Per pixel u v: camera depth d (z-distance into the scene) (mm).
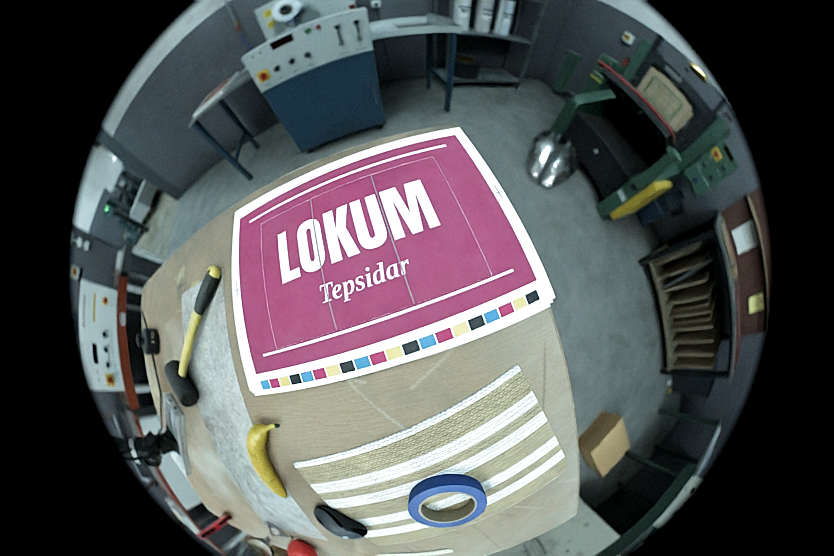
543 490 167
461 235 248
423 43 1247
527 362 229
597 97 848
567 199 1260
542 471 177
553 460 181
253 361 211
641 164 902
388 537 144
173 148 882
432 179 269
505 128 1443
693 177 403
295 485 175
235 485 150
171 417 150
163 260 809
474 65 1338
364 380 229
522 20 896
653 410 770
